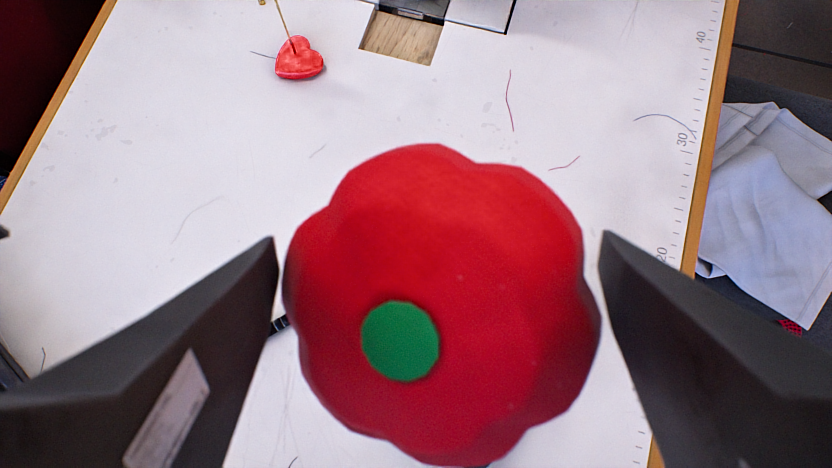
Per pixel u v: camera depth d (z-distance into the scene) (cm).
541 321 10.5
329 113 46.9
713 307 9.0
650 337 10.1
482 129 46.0
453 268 10.4
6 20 52.9
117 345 8.6
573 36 48.3
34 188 45.8
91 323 42.3
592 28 48.5
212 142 46.5
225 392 10.4
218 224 44.3
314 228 12.2
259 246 12.0
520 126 45.9
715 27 48.1
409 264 10.6
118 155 46.5
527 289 10.3
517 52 48.0
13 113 57.1
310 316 11.6
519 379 10.5
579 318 10.9
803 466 6.7
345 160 45.6
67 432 6.6
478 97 46.9
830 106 77.6
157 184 45.5
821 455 6.4
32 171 46.3
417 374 10.6
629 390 39.4
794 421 6.8
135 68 49.0
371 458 38.7
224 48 49.2
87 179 45.9
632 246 11.4
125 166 46.1
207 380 9.7
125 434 7.7
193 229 44.3
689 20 48.4
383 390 11.1
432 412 10.9
